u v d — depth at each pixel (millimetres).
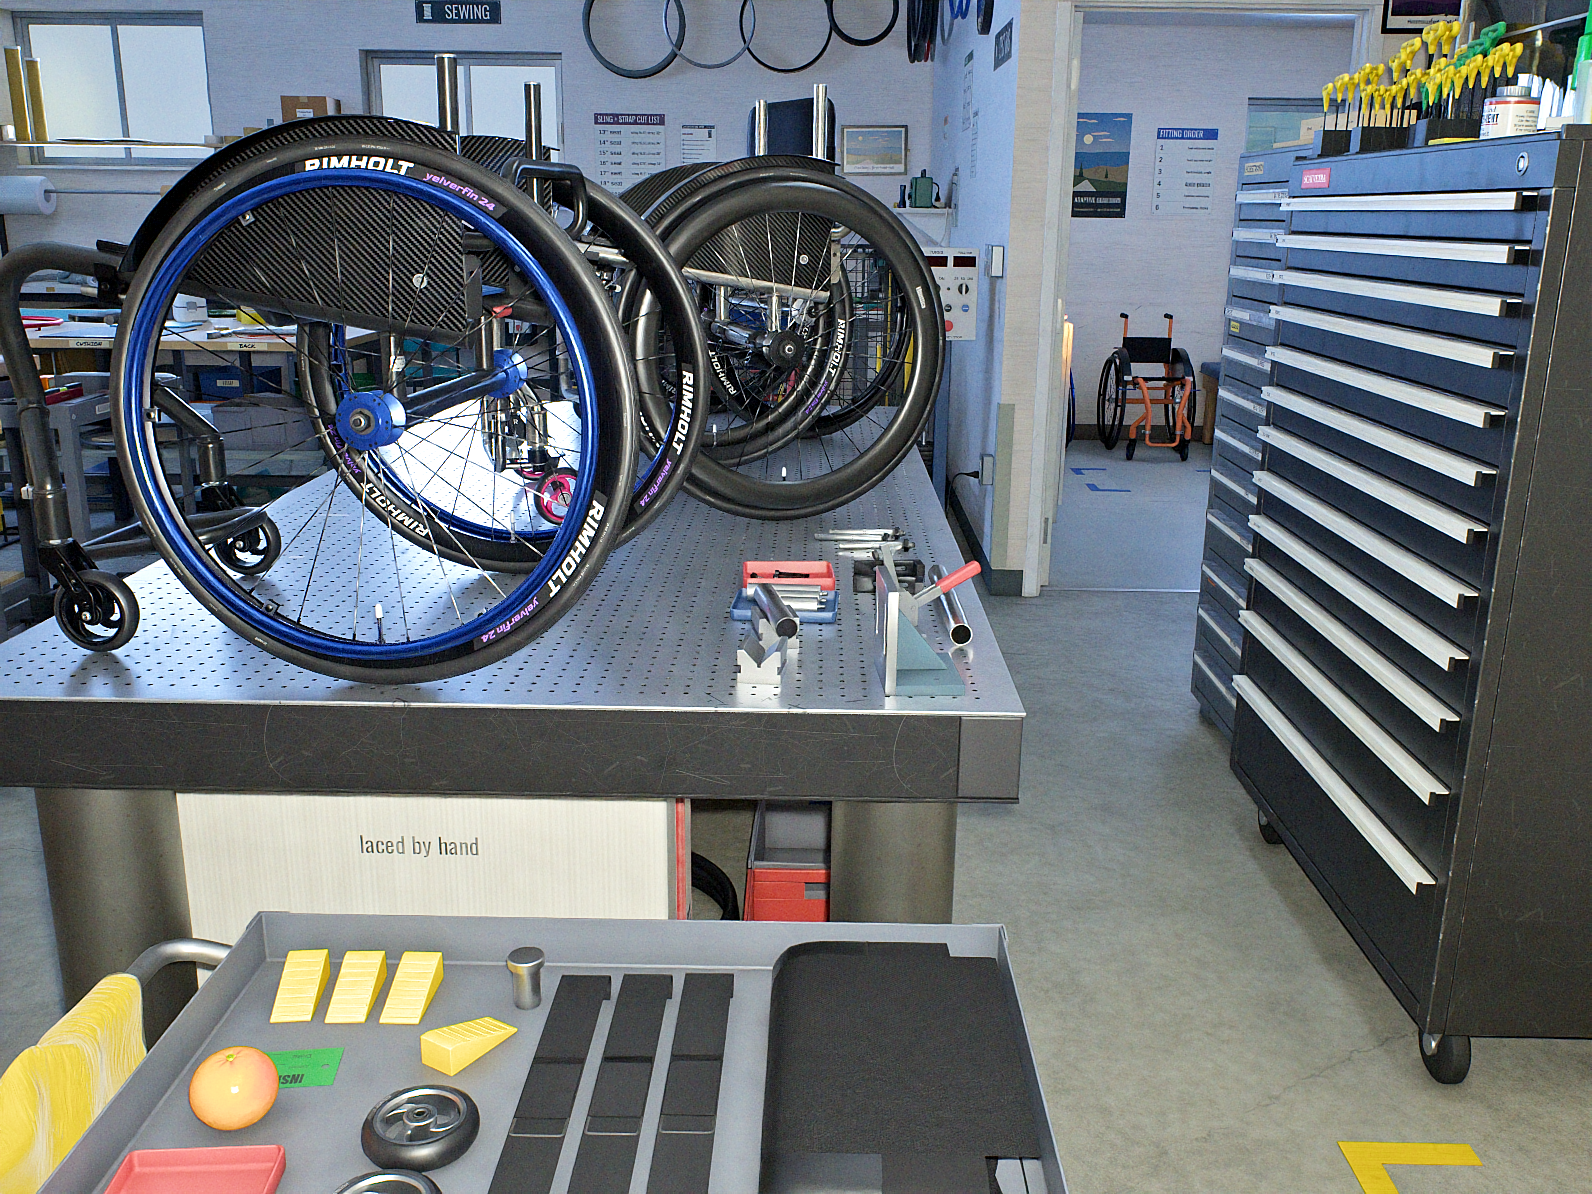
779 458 3012
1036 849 3066
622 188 8309
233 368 8519
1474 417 1945
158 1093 1261
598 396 1461
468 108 8332
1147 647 4516
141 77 8311
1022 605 4981
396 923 1494
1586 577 1930
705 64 7948
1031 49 4605
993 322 5155
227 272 1520
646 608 1865
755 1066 1331
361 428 1466
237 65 8150
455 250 1489
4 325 1592
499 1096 1281
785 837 3037
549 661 1641
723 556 2151
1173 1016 2433
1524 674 1969
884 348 6498
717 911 2775
